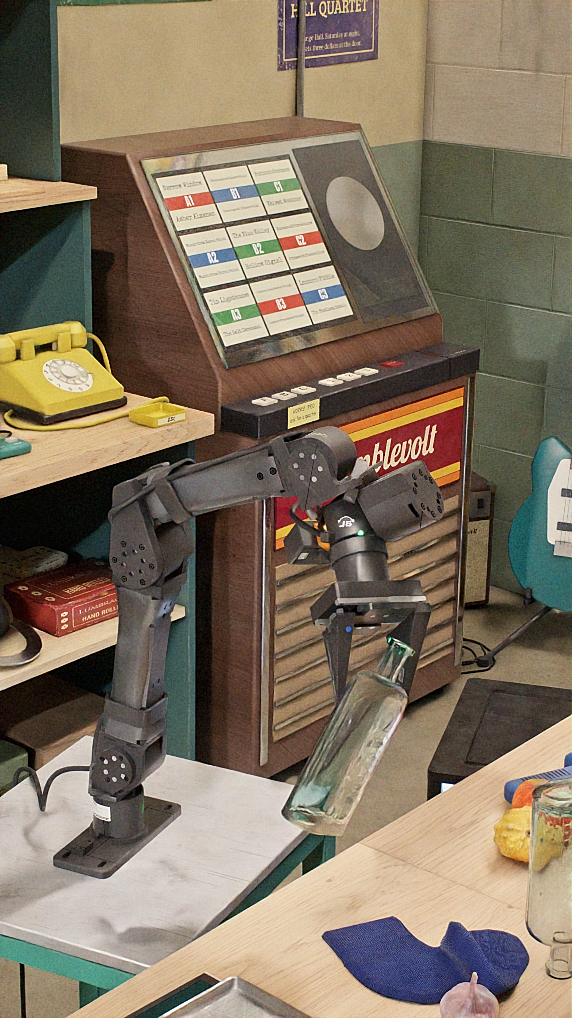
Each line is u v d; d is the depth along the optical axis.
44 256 3.647
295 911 2.010
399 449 4.039
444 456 4.185
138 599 2.048
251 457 1.940
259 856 2.162
